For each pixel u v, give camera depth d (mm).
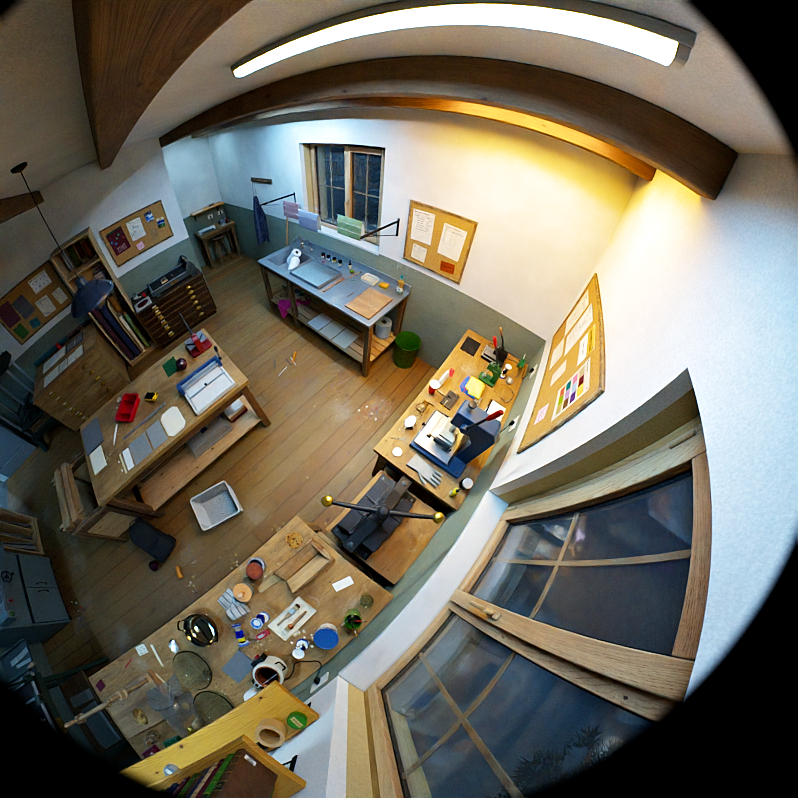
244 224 4224
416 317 2798
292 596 948
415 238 2171
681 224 325
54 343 2073
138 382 1855
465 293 2168
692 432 226
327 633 752
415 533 1332
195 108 1106
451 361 2081
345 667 557
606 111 280
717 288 184
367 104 1299
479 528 974
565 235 1253
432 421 1651
